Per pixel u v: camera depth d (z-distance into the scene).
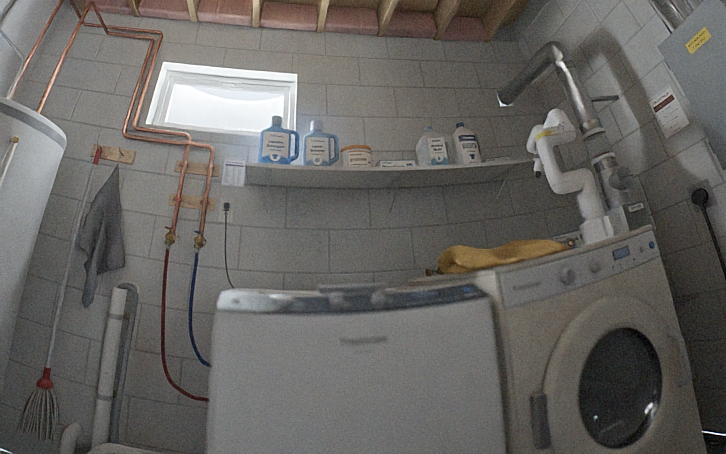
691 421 0.330
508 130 1.903
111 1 2.171
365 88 2.033
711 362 0.537
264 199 1.538
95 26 2.068
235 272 1.289
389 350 0.594
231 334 0.595
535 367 0.540
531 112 2.000
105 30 2.015
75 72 1.850
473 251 0.884
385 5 2.189
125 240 1.301
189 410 0.853
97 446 0.577
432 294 0.722
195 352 0.989
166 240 1.276
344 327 0.629
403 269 1.358
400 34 2.301
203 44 2.119
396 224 1.505
